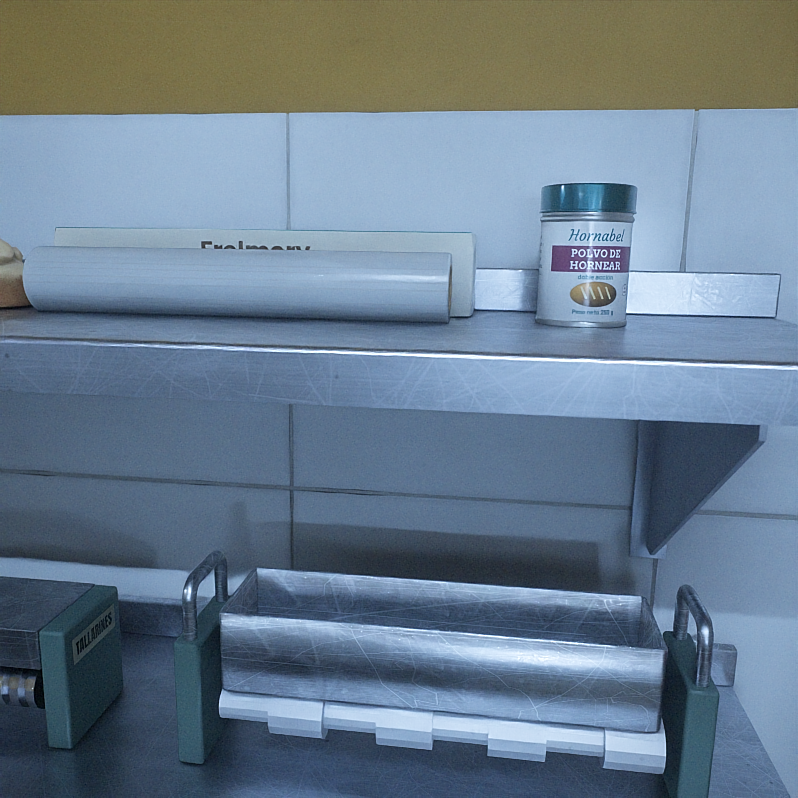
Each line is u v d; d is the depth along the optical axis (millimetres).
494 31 596
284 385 379
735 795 517
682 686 490
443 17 599
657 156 592
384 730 514
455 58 604
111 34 638
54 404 707
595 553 662
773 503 632
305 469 684
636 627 551
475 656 492
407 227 629
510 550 673
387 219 630
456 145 611
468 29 598
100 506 721
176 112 643
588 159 599
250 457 690
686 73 583
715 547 646
